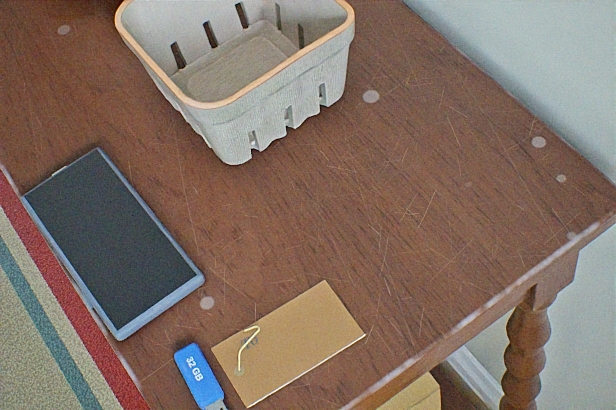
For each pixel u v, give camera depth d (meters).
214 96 0.760
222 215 0.701
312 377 0.616
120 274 0.672
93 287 0.669
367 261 0.660
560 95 0.706
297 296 0.652
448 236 0.661
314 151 0.722
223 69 0.775
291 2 0.745
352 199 0.691
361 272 0.656
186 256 0.674
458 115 0.721
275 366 0.623
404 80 0.749
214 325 0.649
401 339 0.622
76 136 0.767
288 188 0.706
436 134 0.714
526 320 0.824
